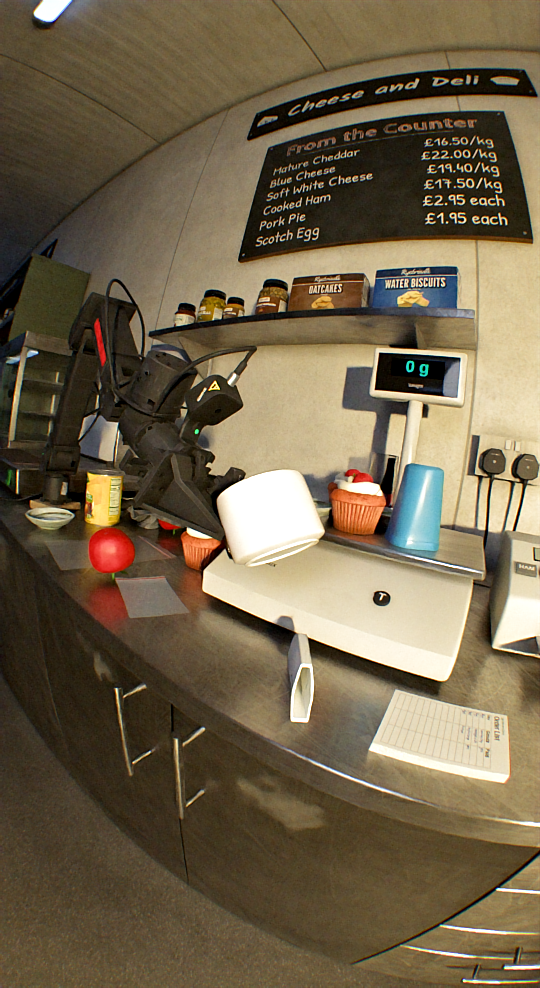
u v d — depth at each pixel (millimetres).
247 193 1039
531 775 144
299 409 923
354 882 190
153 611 349
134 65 739
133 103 1020
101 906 258
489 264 663
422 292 629
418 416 598
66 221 2076
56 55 498
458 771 160
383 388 621
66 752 540
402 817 144
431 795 144
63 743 538
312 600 346
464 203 659
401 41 596
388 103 744
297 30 612
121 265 1440
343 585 358
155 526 663
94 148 1339
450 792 145
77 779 544
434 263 733
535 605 313
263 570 392
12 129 908
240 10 487
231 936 268
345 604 335
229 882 286
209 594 423
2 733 689
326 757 183
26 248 2512
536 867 107
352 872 193
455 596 318
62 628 438
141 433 355
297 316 719
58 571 380
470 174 638
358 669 299
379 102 752
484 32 402
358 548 397
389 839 181
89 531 563
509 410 663
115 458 903
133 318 1335
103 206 1688
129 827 430
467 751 174
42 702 570
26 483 656
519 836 102
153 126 1242
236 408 356
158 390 341
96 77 752
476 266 680
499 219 619
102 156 1438
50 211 1965
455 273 588
